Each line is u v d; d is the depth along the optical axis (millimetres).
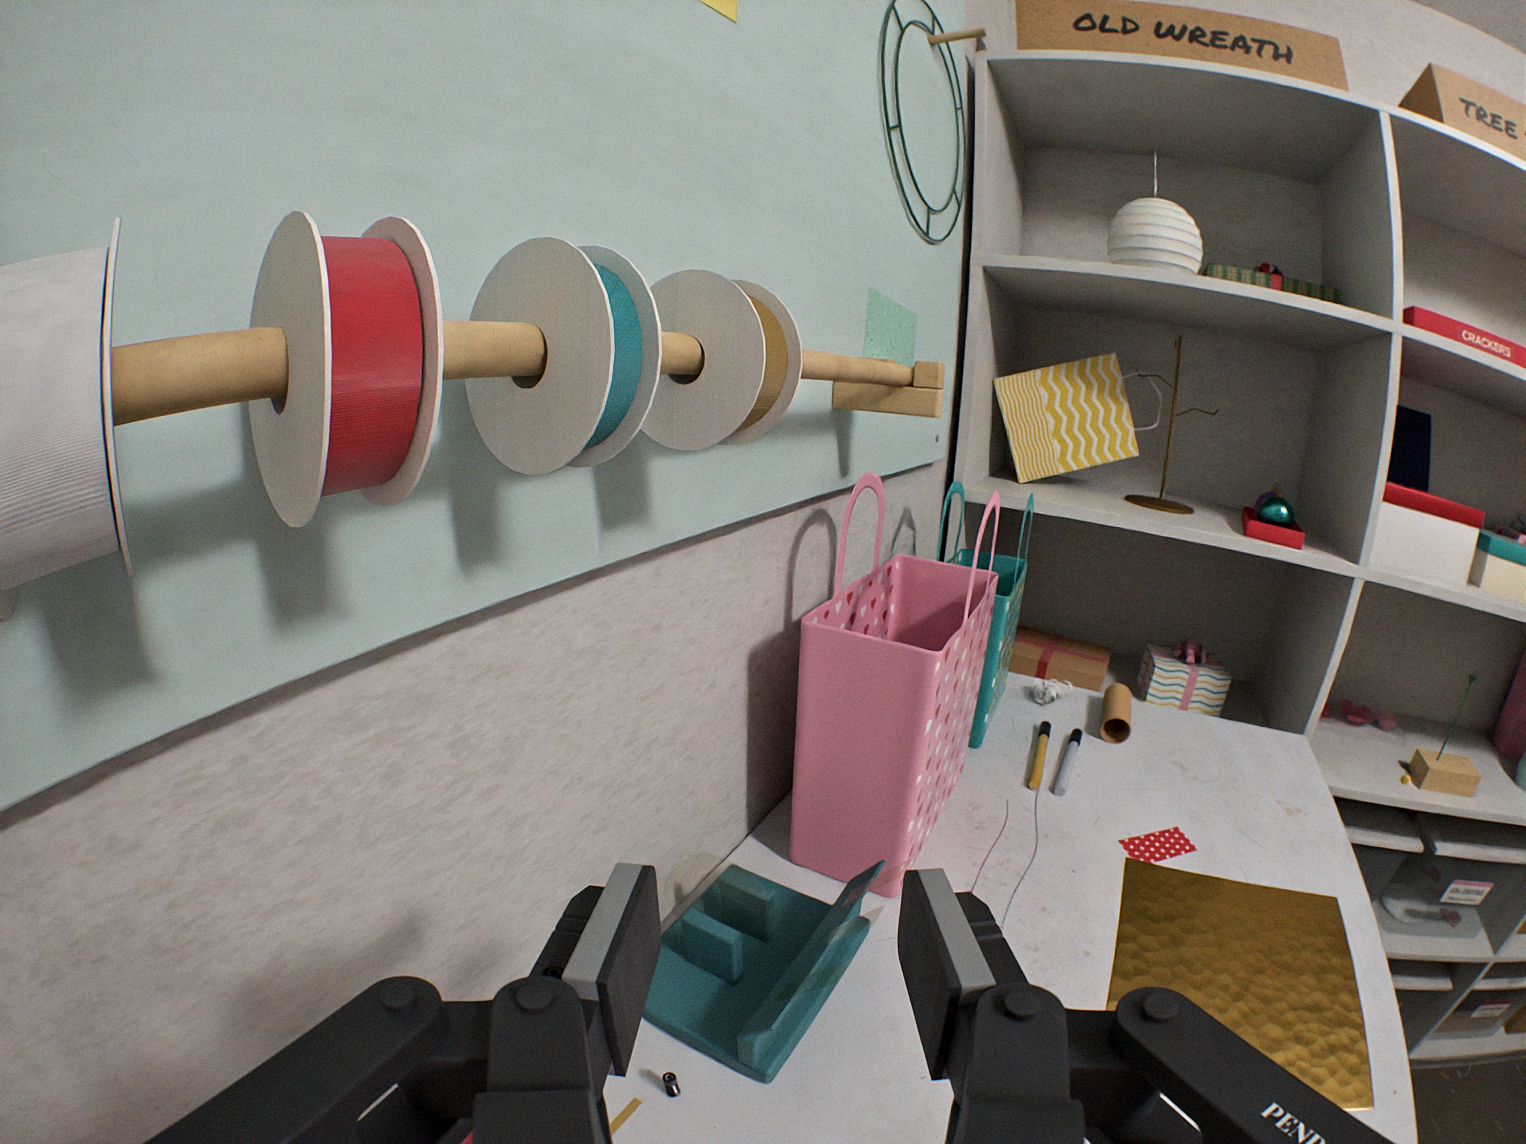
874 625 572
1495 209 438
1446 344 480
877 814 437
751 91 289
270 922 154
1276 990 314
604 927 83
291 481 101
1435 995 653
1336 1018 268
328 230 131
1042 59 633
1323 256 758
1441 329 496
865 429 540
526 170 189
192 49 59
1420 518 611
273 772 161
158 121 63
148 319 88
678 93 242
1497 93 274
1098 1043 60
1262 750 649
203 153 82
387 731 208
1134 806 564
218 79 73
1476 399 663
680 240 278
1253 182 798
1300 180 743
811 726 442
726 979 349
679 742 407
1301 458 912
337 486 107
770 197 335
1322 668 700
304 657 157
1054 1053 55
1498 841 576
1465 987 563
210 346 76
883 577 567
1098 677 974
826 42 340
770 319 226
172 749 123
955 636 415
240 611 134
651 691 369
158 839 114
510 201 188
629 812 368
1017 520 1220
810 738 445
